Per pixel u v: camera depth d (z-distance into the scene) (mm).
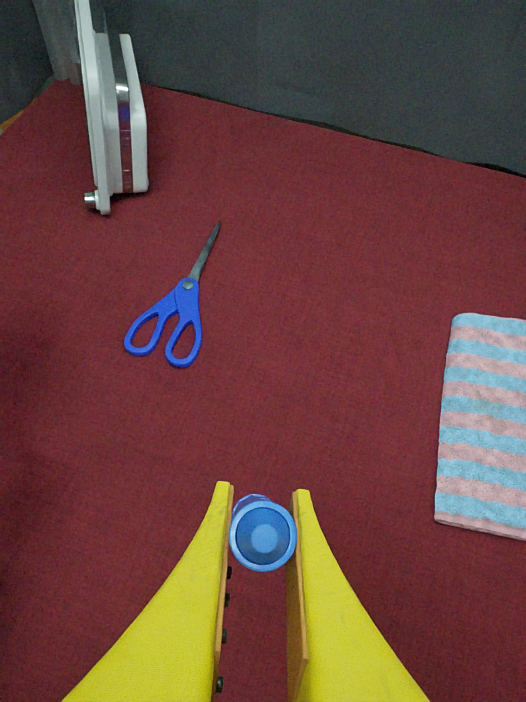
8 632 446
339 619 120
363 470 526
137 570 473
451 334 602
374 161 762
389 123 765
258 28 721
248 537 125
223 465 525
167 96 828
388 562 482
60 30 773
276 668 437
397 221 702
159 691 101
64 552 479
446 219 706
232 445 536
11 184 720
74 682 429
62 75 834
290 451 534
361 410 559
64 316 611
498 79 669
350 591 128
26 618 451
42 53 818
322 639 116
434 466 530
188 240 676
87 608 456
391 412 559
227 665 437
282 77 766
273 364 585
